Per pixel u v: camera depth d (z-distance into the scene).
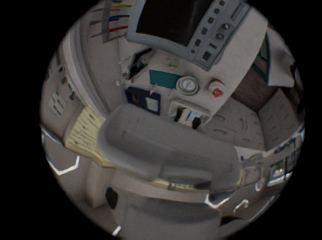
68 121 0.832
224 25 0.057
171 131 0.094
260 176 2.583
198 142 0.096
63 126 0.653
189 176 0.053
